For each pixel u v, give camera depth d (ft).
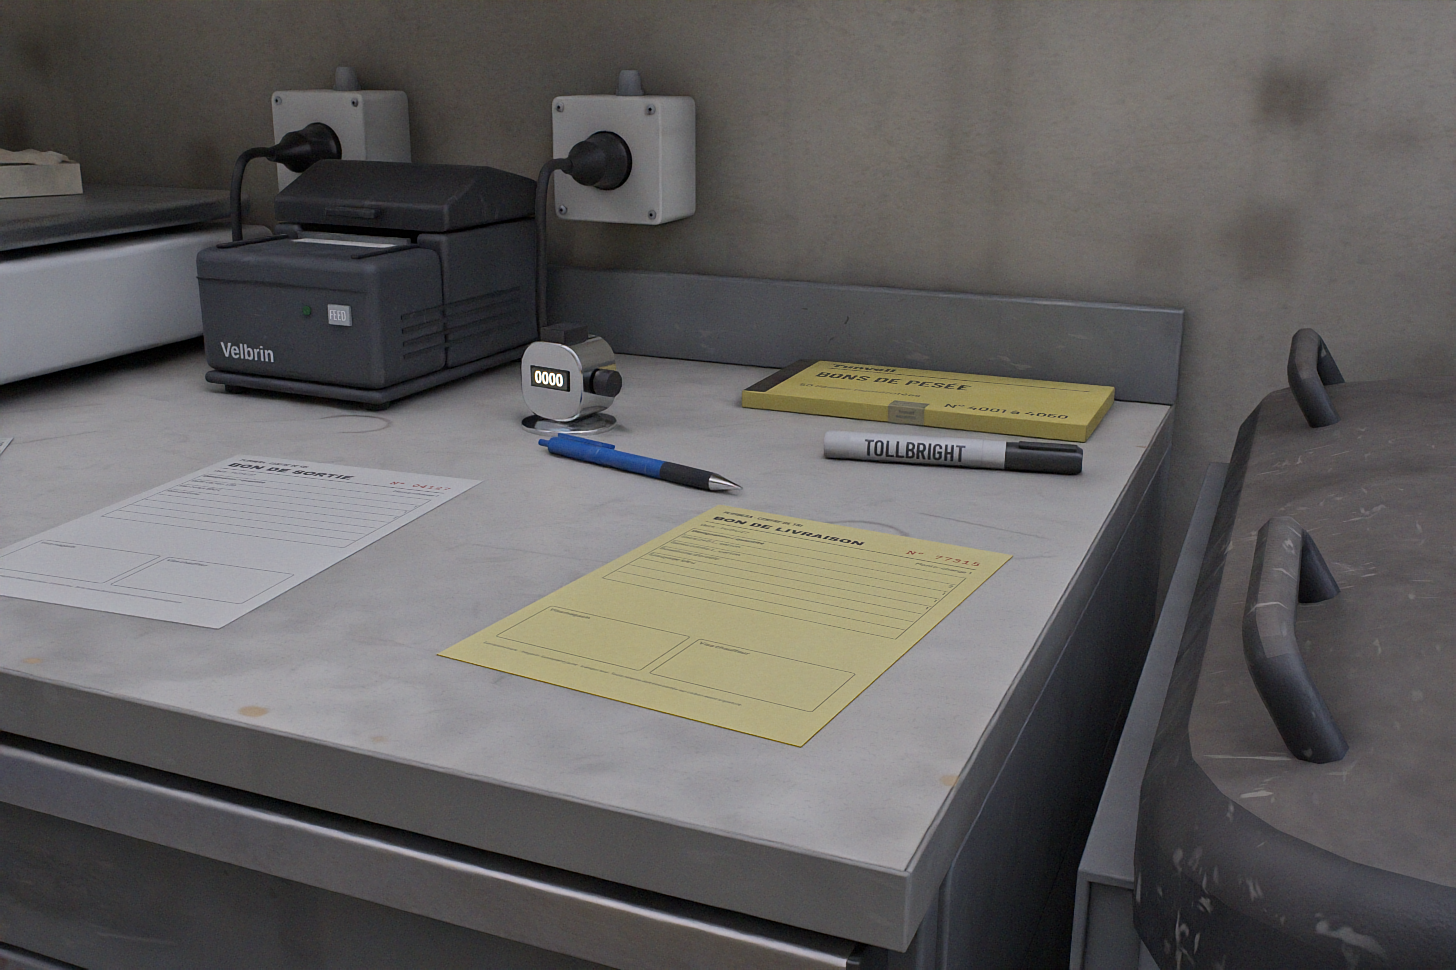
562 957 1.597
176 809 1.635
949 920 1.473
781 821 1.368
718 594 1.932
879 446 2.538
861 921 1.313
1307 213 2.826
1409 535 1.666
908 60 3.050
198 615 1.851
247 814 1.594
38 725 1.690
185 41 3.769
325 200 3.095
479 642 1.772
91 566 2.023
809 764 1.477
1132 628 2.751
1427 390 2.350
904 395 2.897
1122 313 2.964
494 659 1.723
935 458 2.521
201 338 3.612
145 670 1.691
